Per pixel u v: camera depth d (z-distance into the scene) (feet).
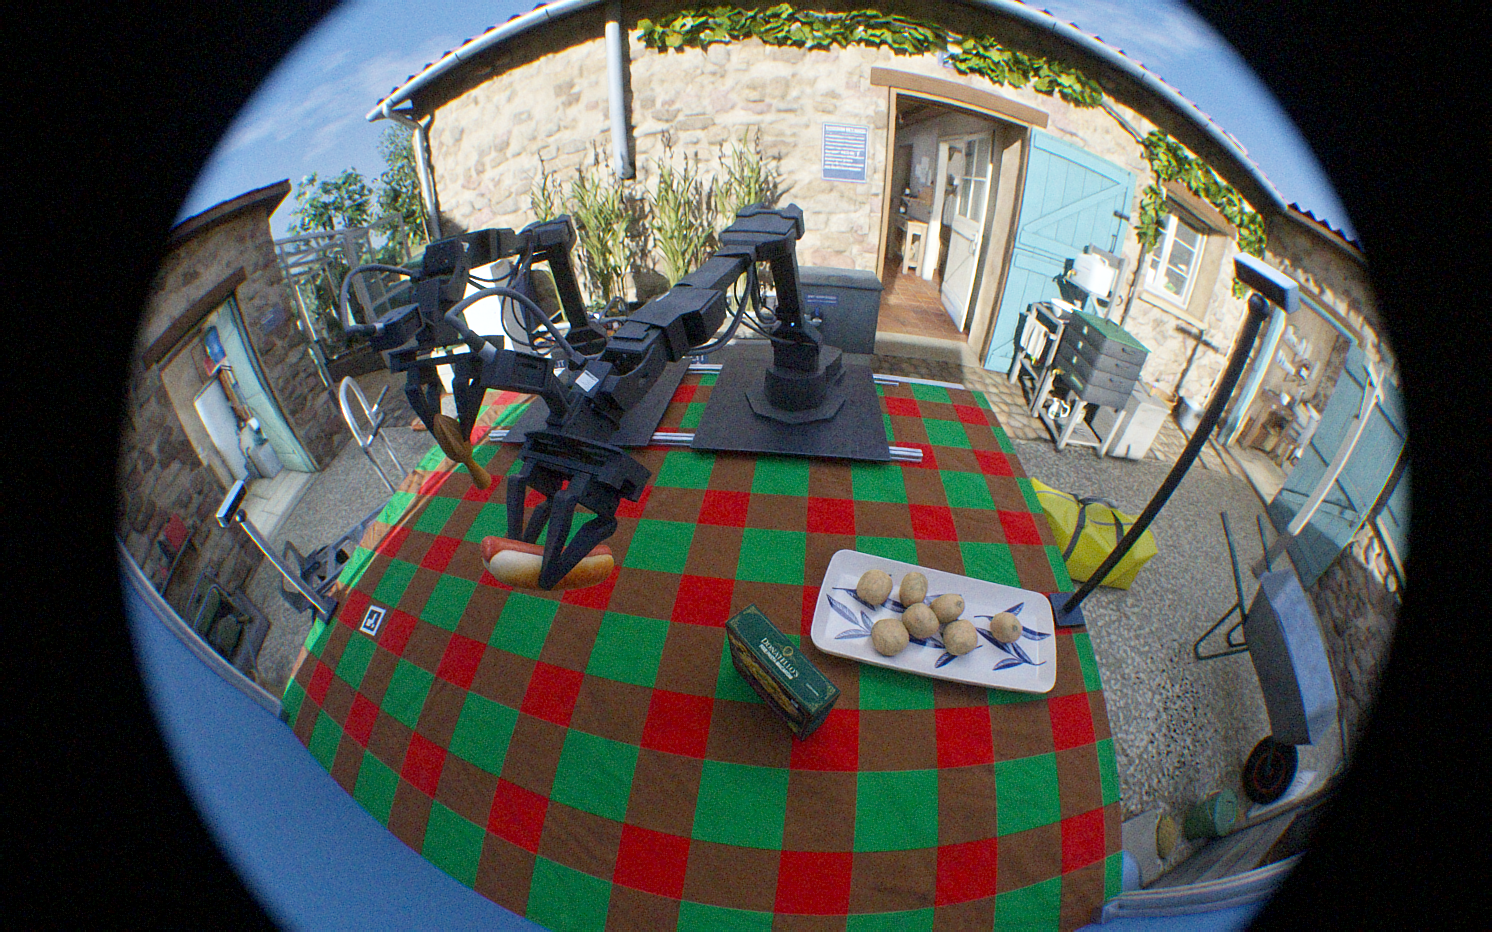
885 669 1.565
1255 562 4.438
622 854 1.016
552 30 3.776
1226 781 1.865
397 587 1.767
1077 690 1.366
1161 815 2.115
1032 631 1.594
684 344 1.187
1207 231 5.028
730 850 1.059
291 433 6.030
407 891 0.462
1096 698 1.314
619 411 1.075
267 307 3.864
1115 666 3.827
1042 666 1.443
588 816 1.109
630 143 6.354
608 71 4.707
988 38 3.418
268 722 0.707
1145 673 3.628
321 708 1.098
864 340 7.826
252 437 6.467
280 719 0.873
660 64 4.922
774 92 5.456
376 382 11.245
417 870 0.644
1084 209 5.708
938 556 1.972
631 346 1.065
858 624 1.698
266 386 4.757
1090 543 4.384
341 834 0.479
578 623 1.718
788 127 6.101
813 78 5.150
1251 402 6.336
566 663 1.571
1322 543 2.795
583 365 1.053
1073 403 7.780
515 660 1.555
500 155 6.069
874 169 6.533
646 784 1.229
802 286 7.137
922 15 3.512
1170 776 2.441
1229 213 3.589
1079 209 5.733
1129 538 1.221
